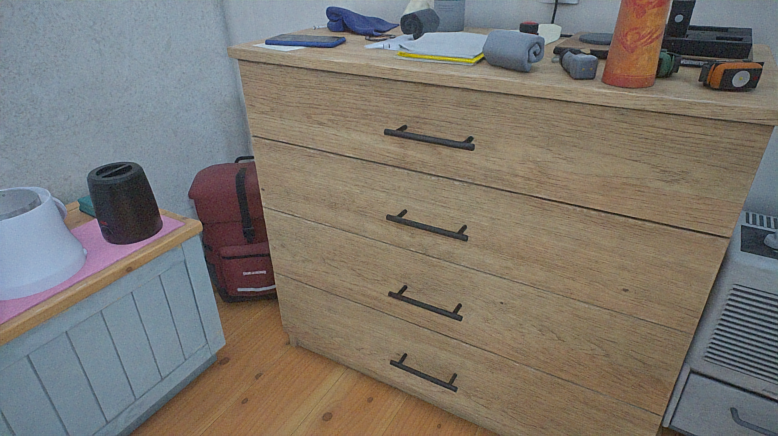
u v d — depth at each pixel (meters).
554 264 0.860
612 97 0.685
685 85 0.698
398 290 1.085
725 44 0.761
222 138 1.695
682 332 0.800
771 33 0.938
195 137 1.597
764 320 0.935
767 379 0.977
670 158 0.694
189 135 1.575
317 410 1.244
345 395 1.284
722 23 0.967
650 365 0.855
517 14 1.143
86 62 1.256
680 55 0.728
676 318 0.793
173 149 1.536
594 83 0.717
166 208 1.564
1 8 1.082
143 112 1.420
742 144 0.644
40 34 1.155
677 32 0.801
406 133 0.844
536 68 0.805
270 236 1.229
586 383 0.940
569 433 1.019
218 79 1.623
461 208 0.906
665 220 0.734
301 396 1.283
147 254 1.075
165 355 1.203
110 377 1.083
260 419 1.224
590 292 0.850
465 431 1.186
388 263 1.064
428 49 0.889
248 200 1.414
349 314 1.209
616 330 0.857
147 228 1.101
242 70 1.027
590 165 0.753
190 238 1.178
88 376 1.037
